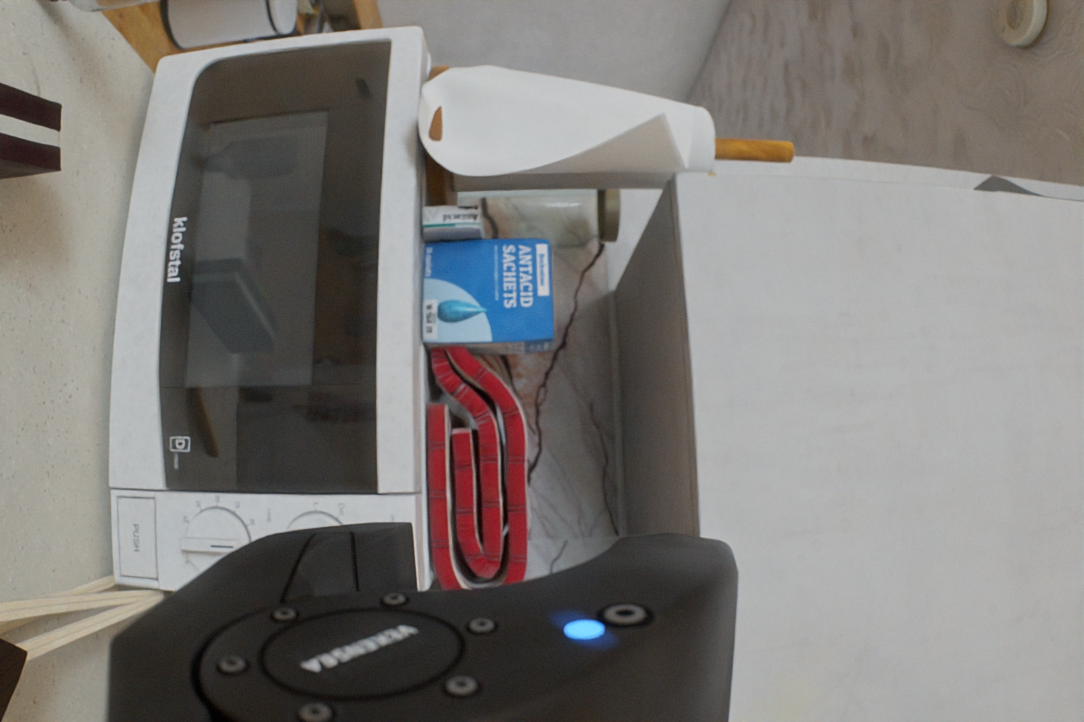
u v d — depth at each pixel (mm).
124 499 421
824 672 434
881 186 500
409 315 453
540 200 827
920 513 457
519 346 500
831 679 434
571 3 2855
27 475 342
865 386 471
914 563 451
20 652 264
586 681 72
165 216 456
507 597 97
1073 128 966
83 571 391
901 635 441
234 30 1992
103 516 426
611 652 78
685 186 489
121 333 439
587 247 820
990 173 1231
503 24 2995
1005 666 439
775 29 2346
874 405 469
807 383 469
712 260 480
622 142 427
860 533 453
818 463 460
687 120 545
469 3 2817
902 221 496
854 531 453
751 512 451
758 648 436
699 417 461
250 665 71
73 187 395
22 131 280
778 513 452
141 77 474
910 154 1550
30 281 351
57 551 364
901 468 462
